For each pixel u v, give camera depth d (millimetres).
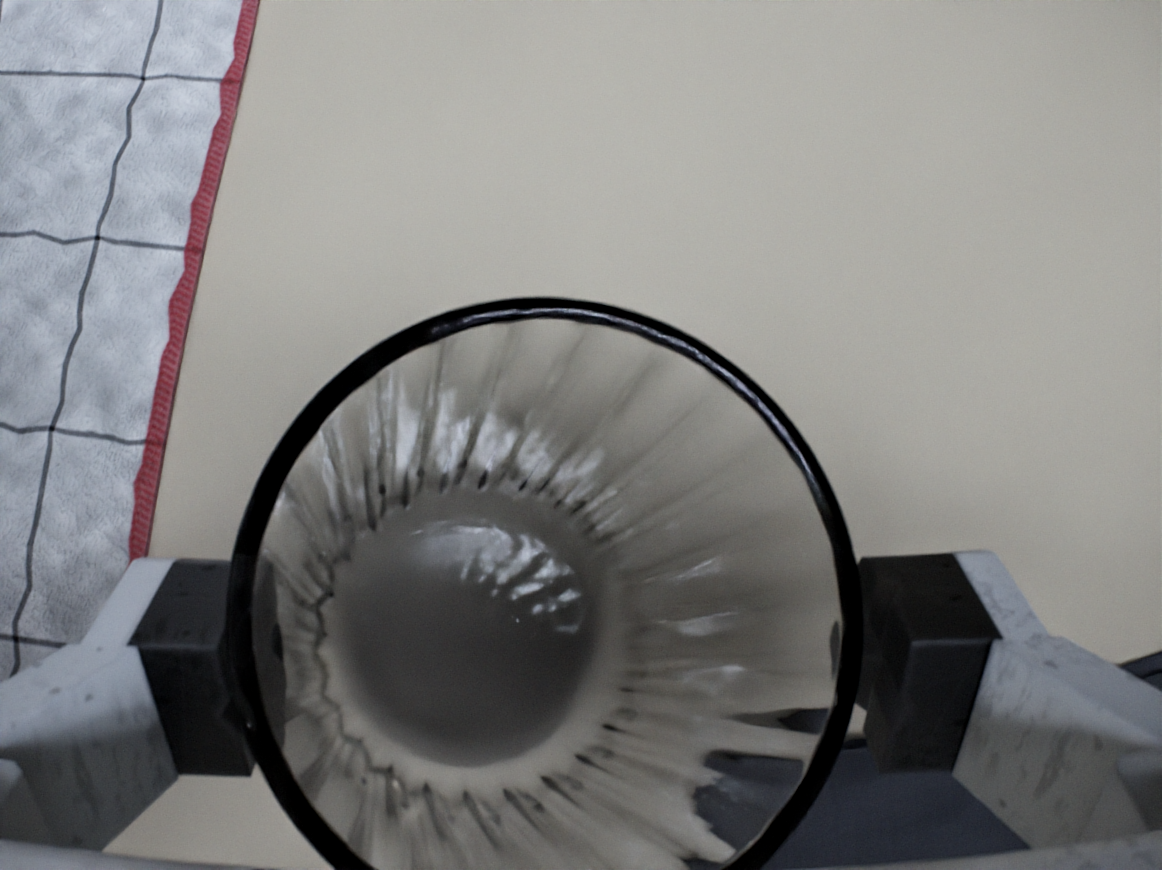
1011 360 224
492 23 227
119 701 86
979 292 228
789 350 216
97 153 200
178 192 201
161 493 187
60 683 81
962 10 253
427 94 219
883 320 221
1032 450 219
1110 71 257
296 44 217
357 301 203
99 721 84
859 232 227
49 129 200
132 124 203
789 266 221
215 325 197
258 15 218
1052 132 246
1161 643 212
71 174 198
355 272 205
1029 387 223
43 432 183
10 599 174
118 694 86
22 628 173
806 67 237
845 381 216
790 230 224
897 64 243
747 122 230
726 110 230
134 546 181
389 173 212
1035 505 215
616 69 228
